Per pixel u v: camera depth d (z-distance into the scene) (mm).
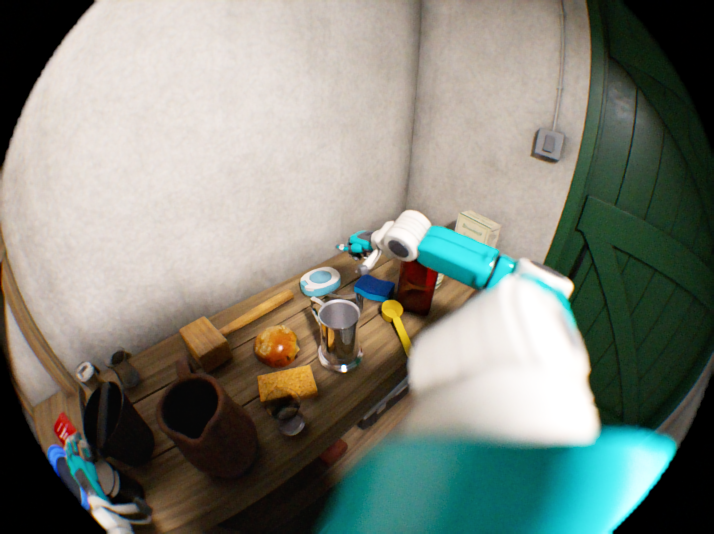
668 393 498
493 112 728
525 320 104
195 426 356
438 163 949
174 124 424
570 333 112
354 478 67
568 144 603
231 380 501
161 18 284
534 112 637
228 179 564
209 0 328
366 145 832
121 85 305
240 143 548
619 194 583
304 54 546
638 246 563
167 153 439
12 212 185
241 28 413
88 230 364
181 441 236
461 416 81
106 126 320
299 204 744
